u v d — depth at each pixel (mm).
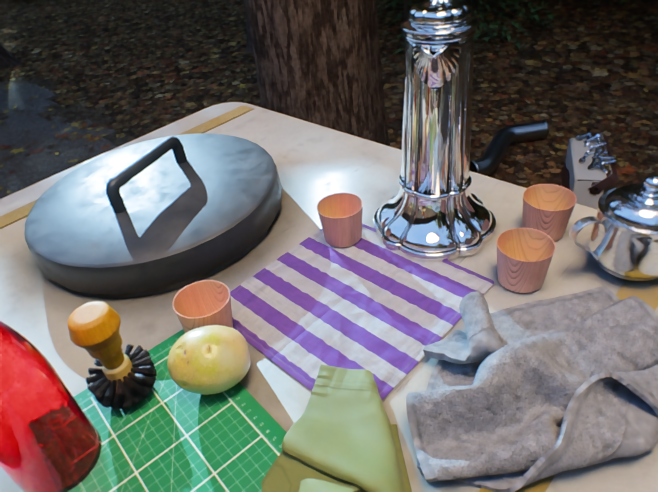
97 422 486
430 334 529
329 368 506
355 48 1990
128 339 576
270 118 1032
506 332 515
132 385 472
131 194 718
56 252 632
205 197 689
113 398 490
